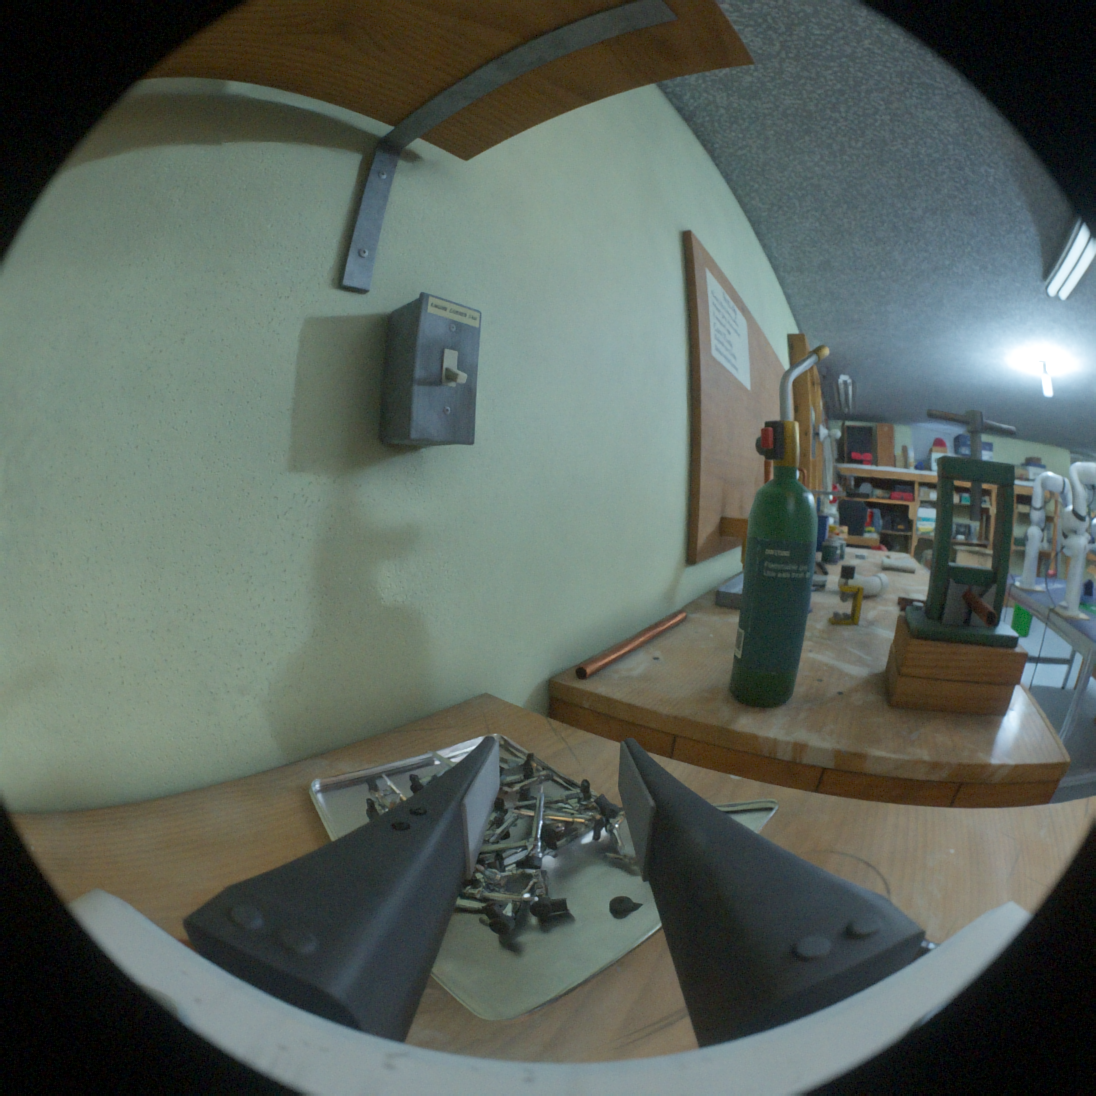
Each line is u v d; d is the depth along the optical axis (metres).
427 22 0.113
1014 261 0.704
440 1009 0.089
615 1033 0.080
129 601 0.166
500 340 0.391
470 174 0.326
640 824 0.089
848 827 0.184
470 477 0.381
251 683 0.234
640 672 0.510
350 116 0.212
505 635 0.433
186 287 0.168
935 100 0.277
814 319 2.103
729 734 0.367
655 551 0.690
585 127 0.457
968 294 1.155
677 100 0.713
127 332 0.143
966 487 3.922
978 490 0.321
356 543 0.299
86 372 0.126
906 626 0.390
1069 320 0.716
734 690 0.425
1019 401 2.115
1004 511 0.294
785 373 0.398
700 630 0.665
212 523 0.212
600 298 0.516
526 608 0.455
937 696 0.319
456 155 0.279
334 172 0.224
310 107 0.181
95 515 0.146
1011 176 0.315
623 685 0.474
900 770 0.261
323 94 0.162
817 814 0.205
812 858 0.167
